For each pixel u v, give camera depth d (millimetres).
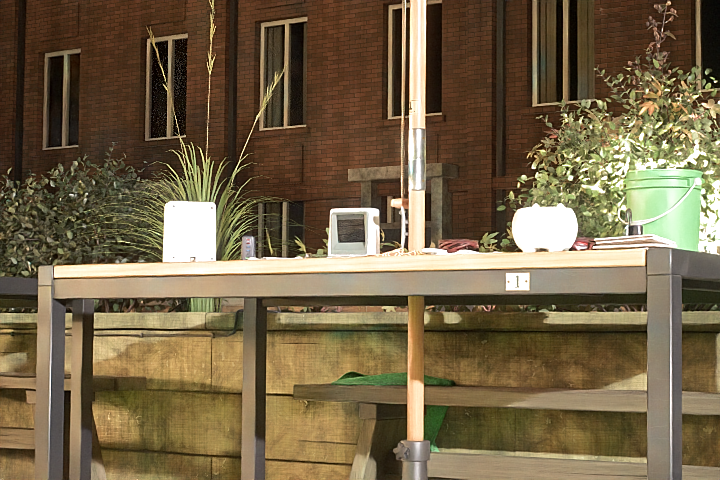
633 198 3374
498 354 4366
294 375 4771
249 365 4362
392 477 4363
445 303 4030
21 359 5462
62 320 3739
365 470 4239
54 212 5577
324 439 4695
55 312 3720
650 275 2834
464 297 3998
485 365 4388
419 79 3633
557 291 2944
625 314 4125
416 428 3580
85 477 4731
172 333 5064
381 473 4310
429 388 4118
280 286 3323
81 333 4744
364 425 4251
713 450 3987
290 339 4788
